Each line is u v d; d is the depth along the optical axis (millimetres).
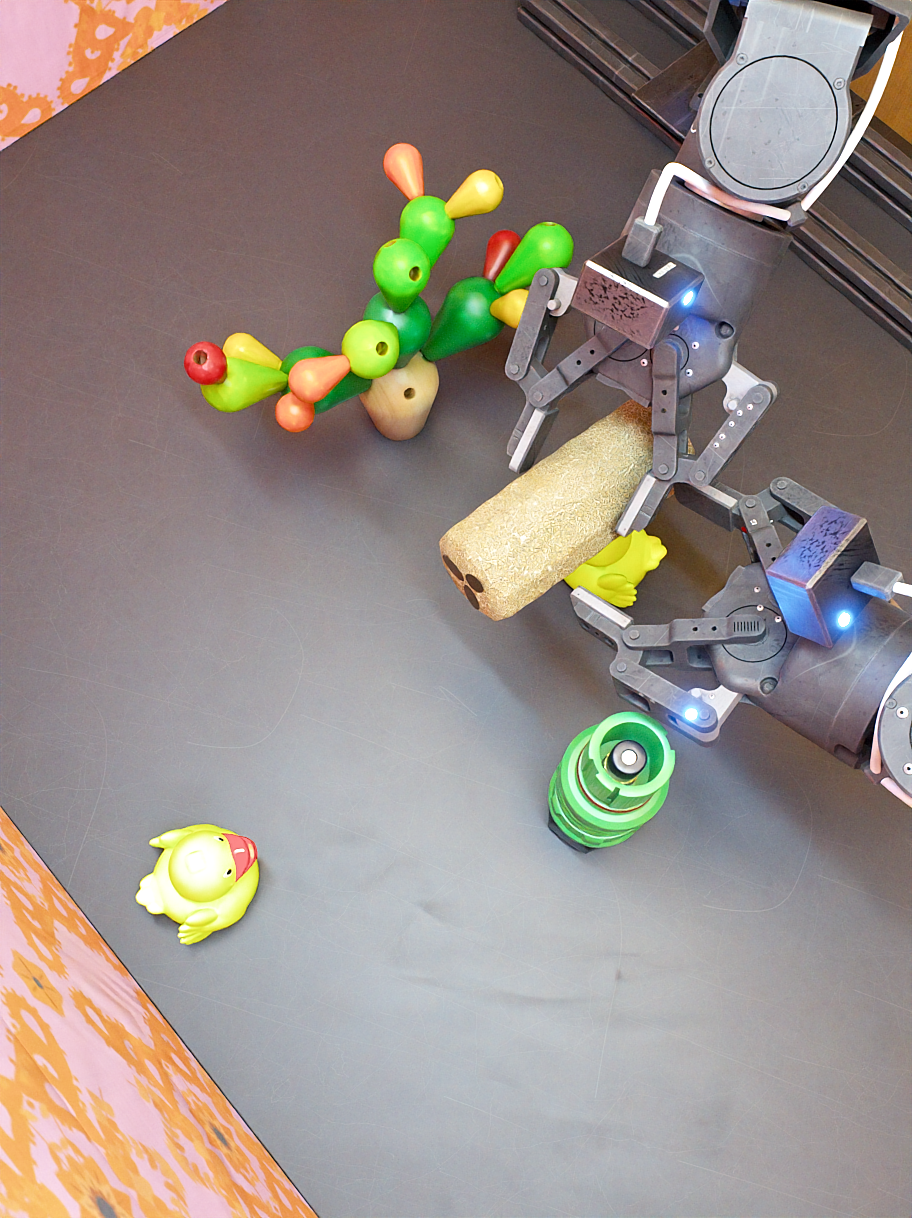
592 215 925
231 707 793
